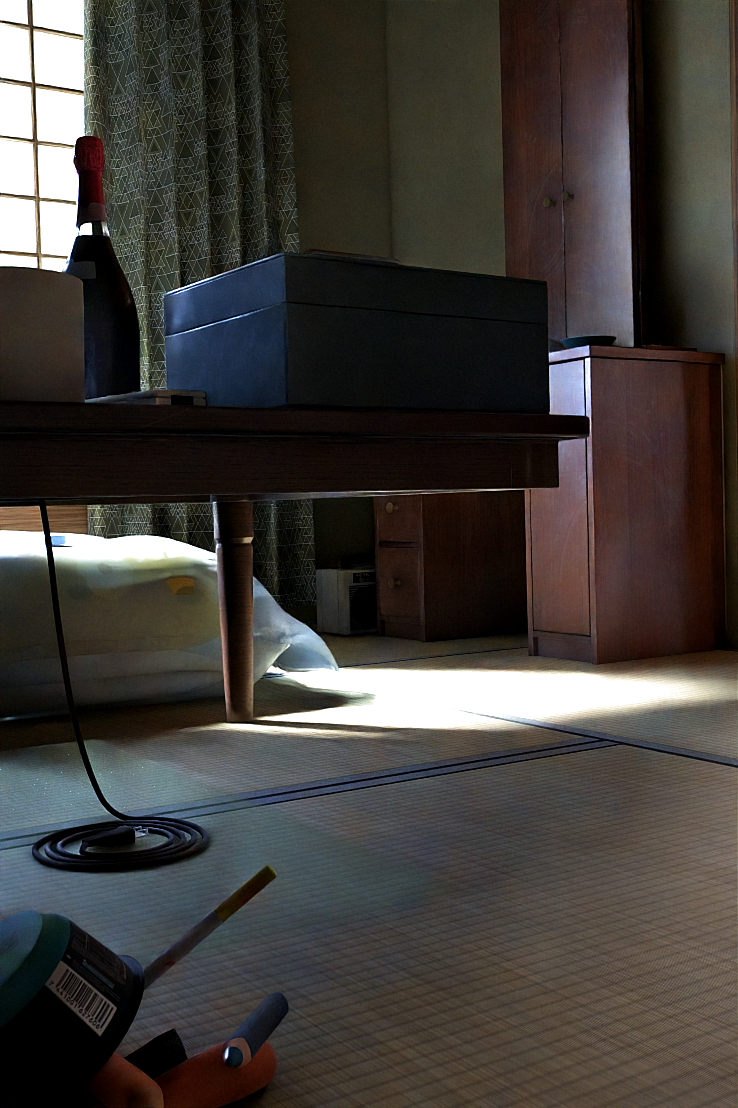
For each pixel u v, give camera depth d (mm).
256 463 1114
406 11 3502
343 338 1167
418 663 2505
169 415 1033
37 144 3066
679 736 1652
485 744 1634
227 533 1835
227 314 1218
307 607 3478
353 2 3531
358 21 3540
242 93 3289
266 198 3235
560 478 2471
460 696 2054
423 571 2886
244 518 1840
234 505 1833
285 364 1136
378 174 3584
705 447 2558
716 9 2572
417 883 1038
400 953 876
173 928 942
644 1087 665
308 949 889
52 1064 600
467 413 1210
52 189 3107
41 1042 598
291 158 3316
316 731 1766
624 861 1084
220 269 3254
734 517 2589
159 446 1062
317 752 1612
